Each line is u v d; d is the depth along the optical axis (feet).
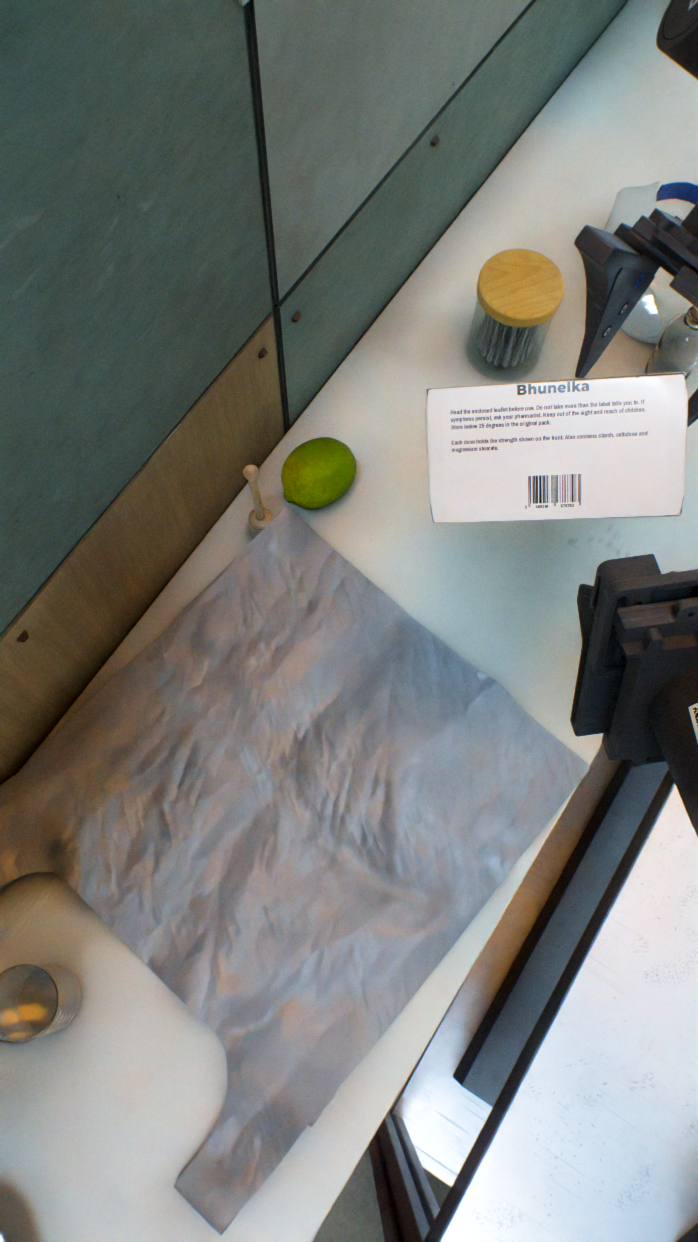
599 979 2.320
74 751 2.430
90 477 1.958
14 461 1.691
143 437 2.062
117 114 1.428
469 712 2.467
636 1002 2.303
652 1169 2.184
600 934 2.355
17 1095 2.212
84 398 1.776
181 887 2.361
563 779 2.457
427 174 2.669
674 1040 2.276
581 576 2.670
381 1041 2.261
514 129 3.126
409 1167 3.328
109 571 2.286
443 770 2.446
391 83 2.163
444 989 2.302
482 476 1.477
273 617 2.588
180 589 2.640
